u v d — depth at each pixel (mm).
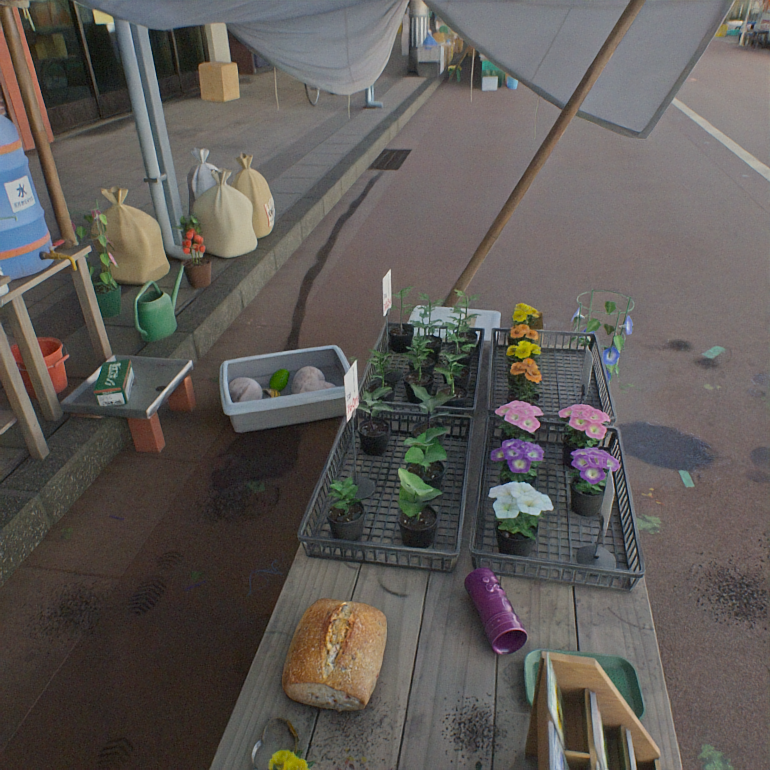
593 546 1413
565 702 946
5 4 2249
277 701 1128
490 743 1058
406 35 15615
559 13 2833
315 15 3280
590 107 2873
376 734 1075
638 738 964
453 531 1472
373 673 1111
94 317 2730
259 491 2385
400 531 1476
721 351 3221
